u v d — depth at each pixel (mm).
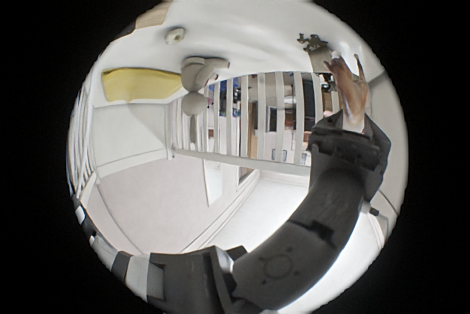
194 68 220
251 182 3298
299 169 422
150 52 116
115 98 219
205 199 1467
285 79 1160
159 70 224
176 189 1010
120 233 299
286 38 123
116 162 396
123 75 125
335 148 58
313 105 1005
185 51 175
